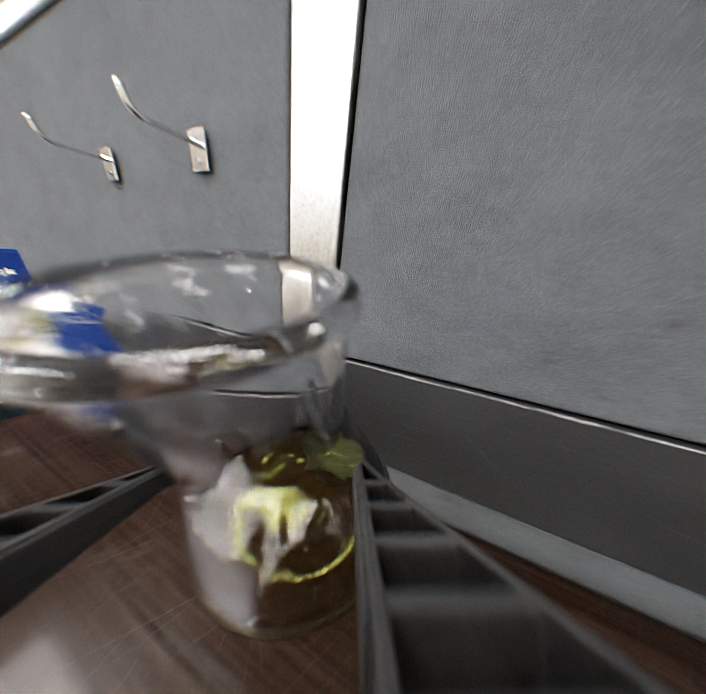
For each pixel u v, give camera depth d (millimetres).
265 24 165
